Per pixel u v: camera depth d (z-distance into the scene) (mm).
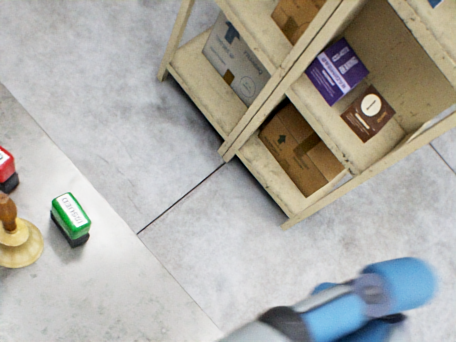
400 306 124
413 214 2261
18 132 653
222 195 1887
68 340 609
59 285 622
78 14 1832
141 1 1957
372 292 121
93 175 1695
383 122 1479
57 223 622
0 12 1714
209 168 1895
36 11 1768
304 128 1762
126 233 676
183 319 677
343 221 2094
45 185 649
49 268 623
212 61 1853
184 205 1809
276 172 1867
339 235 2067
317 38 1287
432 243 2259
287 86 1455
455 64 1102
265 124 1903
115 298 646
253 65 1725
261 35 1455
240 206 1908
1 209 476
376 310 120
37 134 663
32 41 1733
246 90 1828
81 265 640
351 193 2151
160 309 667
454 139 2488
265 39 1458
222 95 1855
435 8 1119
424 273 123
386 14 1407
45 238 631
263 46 1449
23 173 642
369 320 136
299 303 120
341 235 2071
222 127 1819
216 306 1754
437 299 2182
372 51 1500
